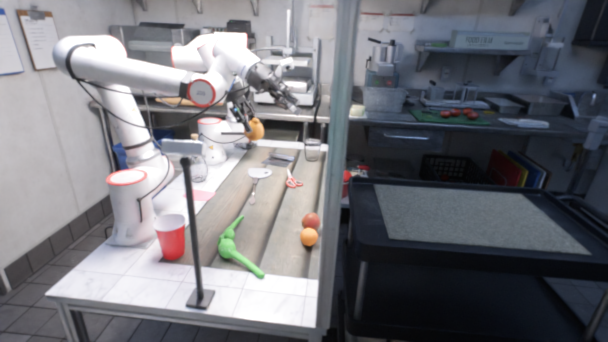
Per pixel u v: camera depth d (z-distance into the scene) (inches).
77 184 91.50
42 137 79.56
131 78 34.73
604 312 41.83
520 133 82.12
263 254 41.49
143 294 34.86
